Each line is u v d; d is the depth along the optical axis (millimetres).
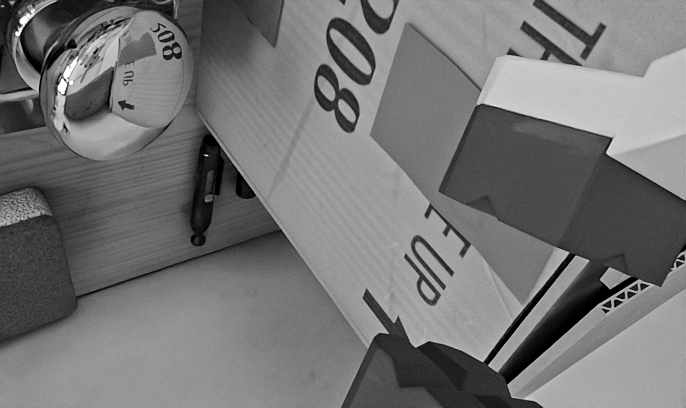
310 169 295
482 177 56
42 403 411
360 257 281
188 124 396
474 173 57
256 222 521
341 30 246
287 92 292
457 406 55
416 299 255
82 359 439
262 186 345
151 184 416
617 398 538
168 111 233
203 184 426
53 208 381
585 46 165
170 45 215
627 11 154
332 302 529
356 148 259
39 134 339
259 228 530
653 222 54
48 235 350
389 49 227
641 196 52
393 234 255
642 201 52
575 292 205
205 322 484
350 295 299
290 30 276
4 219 340
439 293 241
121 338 457
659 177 51
